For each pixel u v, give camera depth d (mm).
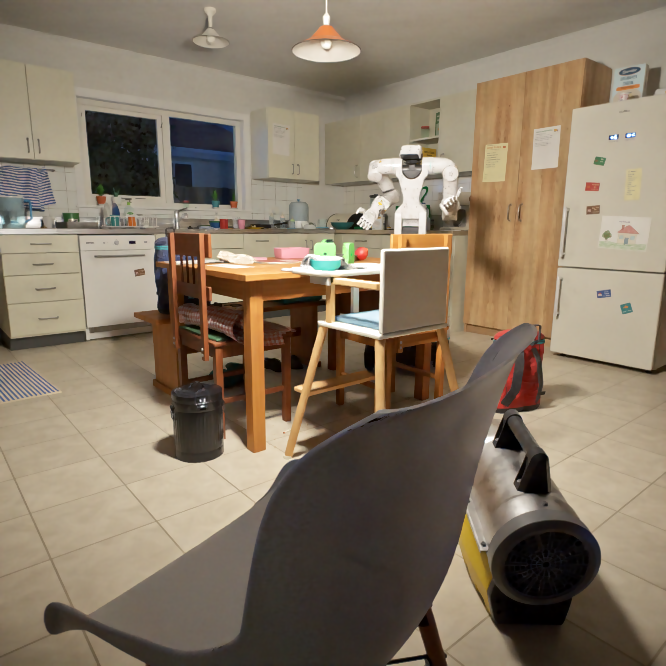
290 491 354
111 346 4017
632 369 3455
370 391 2960
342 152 5789
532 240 4042
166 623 665
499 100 4110
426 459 422
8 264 3696
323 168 6069
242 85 5254
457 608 1279
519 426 1290
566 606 1210
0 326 4174
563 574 1170
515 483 1220
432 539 511
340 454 344
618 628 1218
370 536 408
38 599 1301
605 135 3307
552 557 1123
